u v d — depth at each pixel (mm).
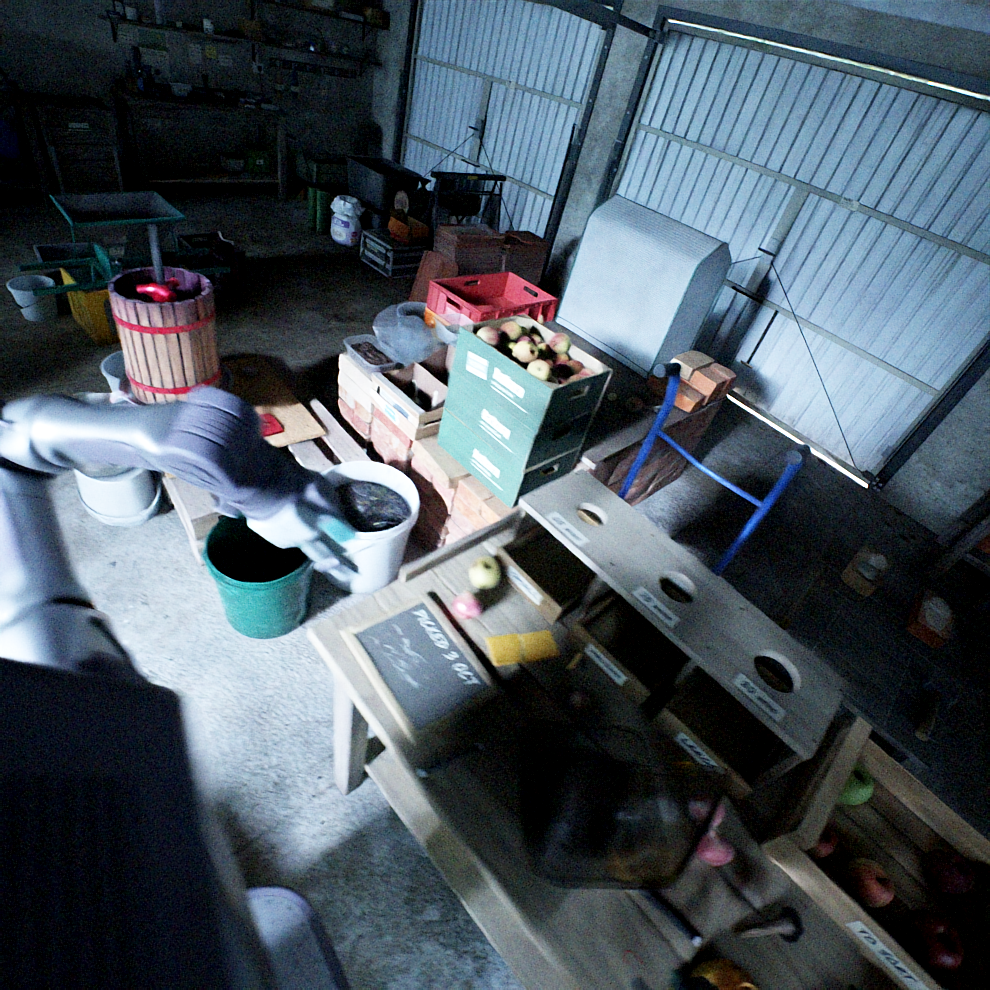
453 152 5041
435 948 1206
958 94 2432
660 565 1002
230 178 4762
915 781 851
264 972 344
